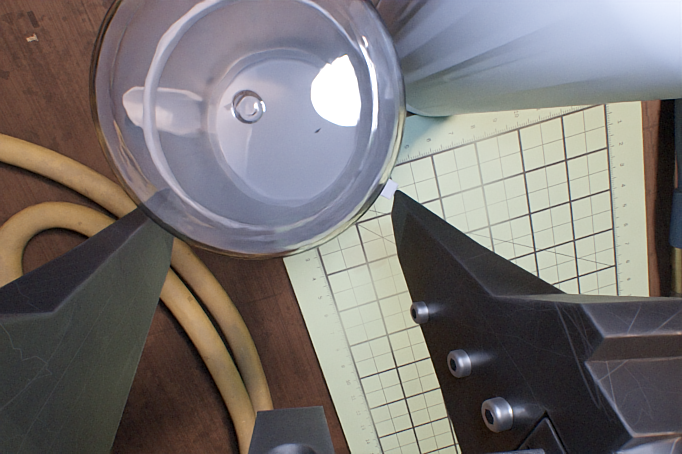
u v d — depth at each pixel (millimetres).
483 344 84
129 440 261
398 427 275
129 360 97
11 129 201
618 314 57
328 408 268
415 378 264
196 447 267
